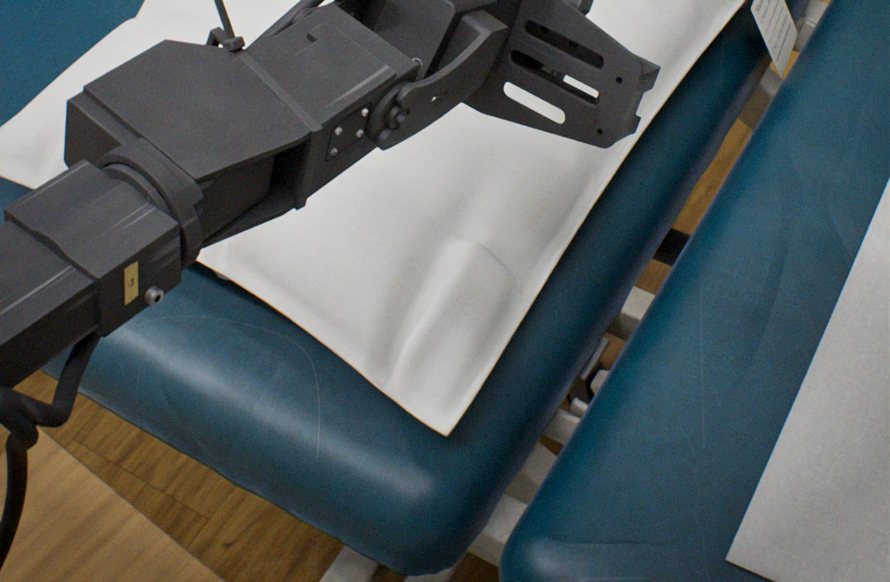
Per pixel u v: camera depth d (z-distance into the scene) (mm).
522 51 618
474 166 788
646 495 736
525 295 787
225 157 471
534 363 809
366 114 514
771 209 881
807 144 922
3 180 908
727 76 987
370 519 749
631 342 827
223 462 799
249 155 474
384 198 771
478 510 763
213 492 1525
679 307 830
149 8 912
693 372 793
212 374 799
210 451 799
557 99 612
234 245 784
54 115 848
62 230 440
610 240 874
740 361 797
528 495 922
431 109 551
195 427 797
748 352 802
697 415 771
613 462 751
